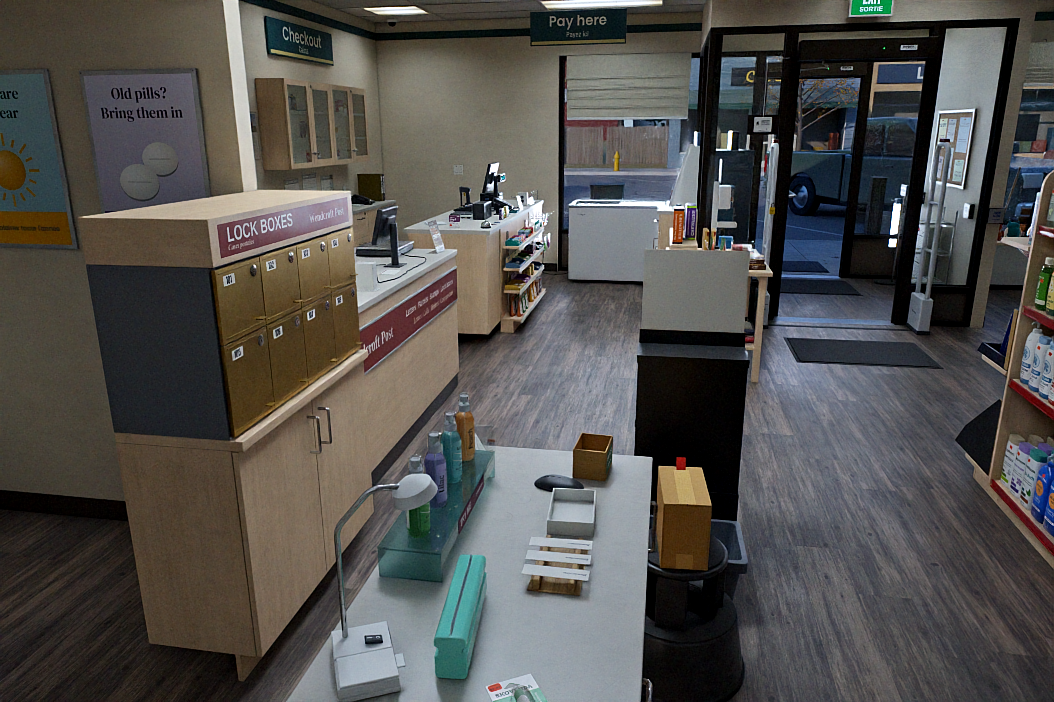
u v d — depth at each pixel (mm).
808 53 6004
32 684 2369
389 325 3725
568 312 7117
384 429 3736
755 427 4356
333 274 2727
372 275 3602
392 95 8944
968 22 5873
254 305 2206
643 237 8190
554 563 1368
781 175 6430
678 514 2164
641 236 8191
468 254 5838
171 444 2173
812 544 3130
